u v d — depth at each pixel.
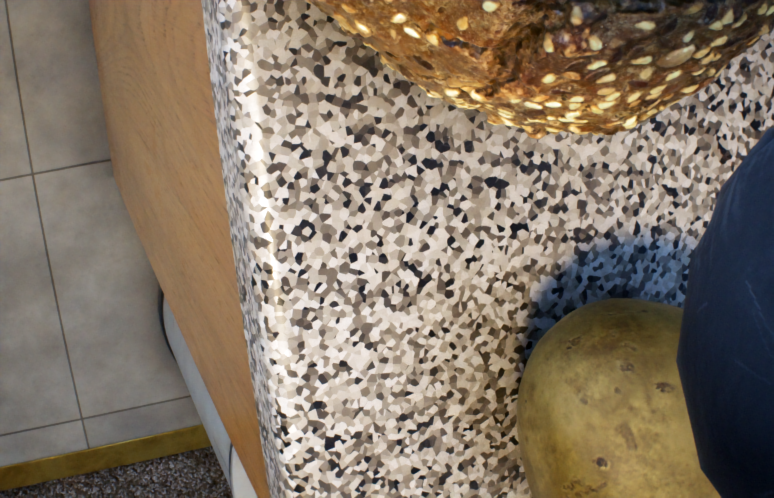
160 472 1.266
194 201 0.505
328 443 0.282
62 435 1.206
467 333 0.288
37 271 1.142
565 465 0.250
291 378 0.274
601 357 0.249
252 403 0.448
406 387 0.286
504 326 0.291
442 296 0.282
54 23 1.073
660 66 0.205
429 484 0.298
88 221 1.147
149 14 0.554
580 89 0.212
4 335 1.148
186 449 1.265
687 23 0.191
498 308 0.289
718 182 0.304
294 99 0.252
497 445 0.302
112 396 1.215
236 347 0.461
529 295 0.291
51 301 1.157
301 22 0.247
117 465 1.239
